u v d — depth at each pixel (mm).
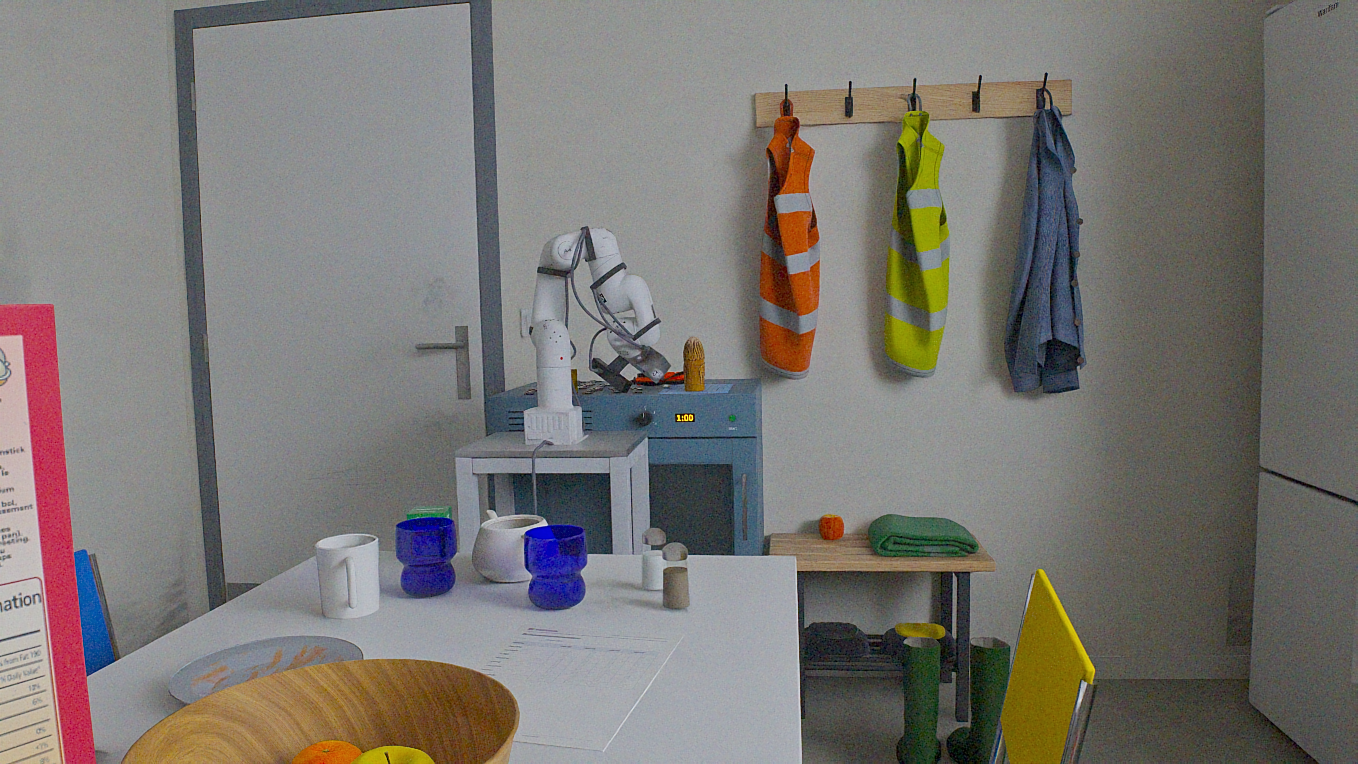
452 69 2755
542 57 2725
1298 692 2107
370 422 2880
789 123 2573
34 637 581
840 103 2607
